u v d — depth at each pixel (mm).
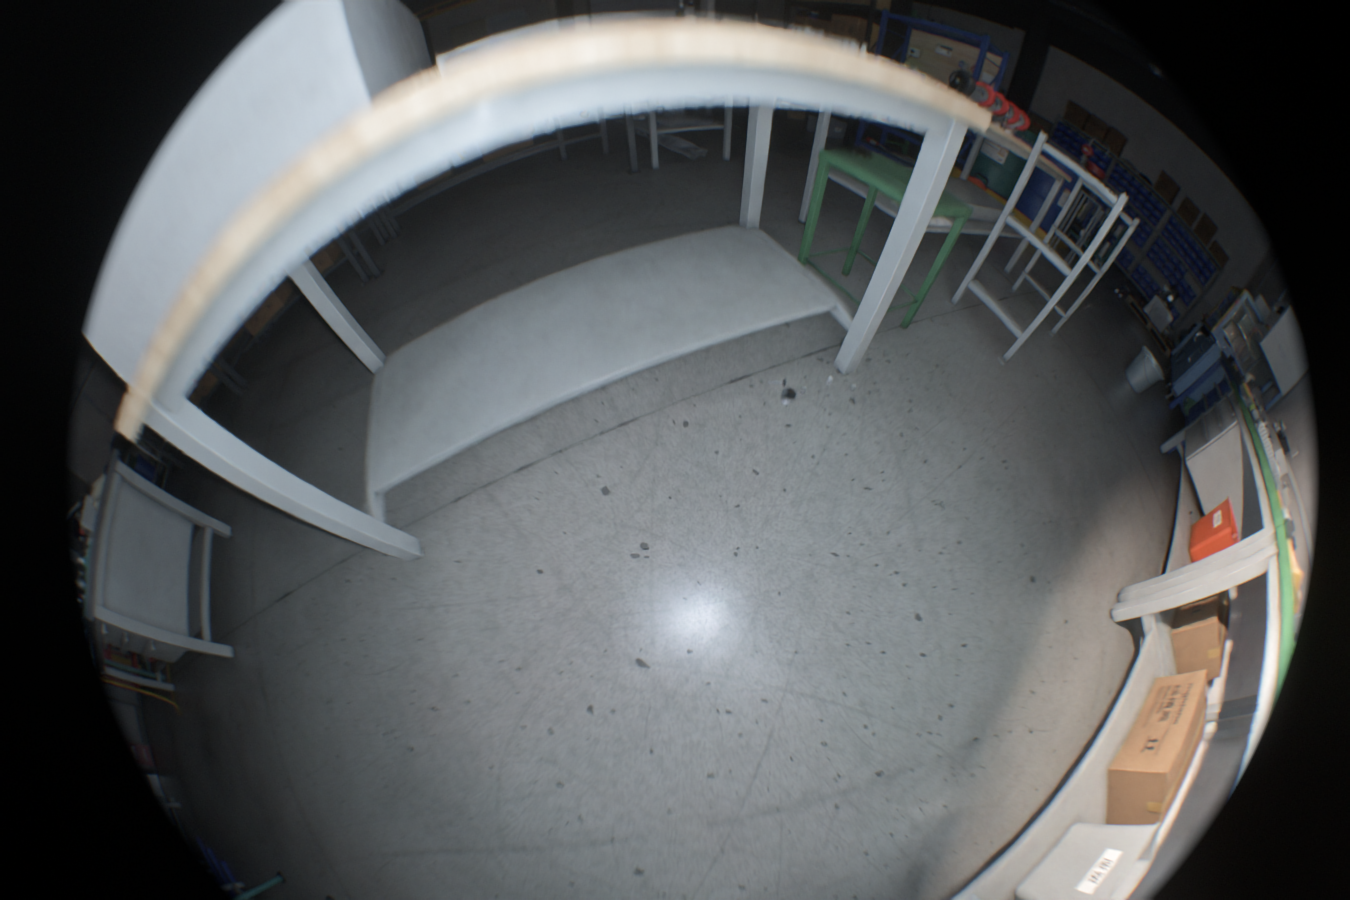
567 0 2894
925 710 593
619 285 868
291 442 907
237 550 687
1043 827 254
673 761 578
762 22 3792
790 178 1645
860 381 958
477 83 124
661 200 1451
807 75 219
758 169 809
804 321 1057
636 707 627
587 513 799
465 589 717
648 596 724
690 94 224
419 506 801
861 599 713
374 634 648
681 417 902
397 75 123
